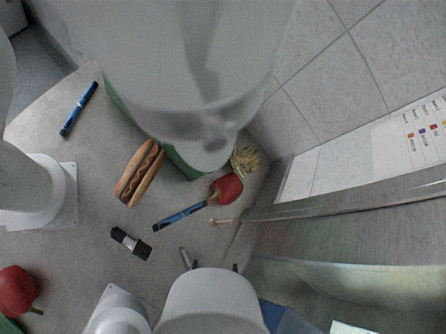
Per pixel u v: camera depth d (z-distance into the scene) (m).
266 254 0.334
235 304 0.096
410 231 0.145
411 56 0.213
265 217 0.407
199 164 0.103
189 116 0.055
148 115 0.056
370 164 0.283
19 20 0.759
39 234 0.253
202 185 0.471
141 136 0.413
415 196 0.152
